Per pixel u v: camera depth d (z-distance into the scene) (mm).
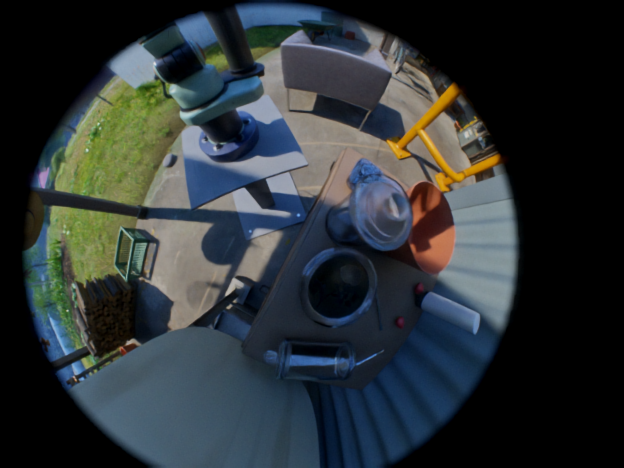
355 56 250
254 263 1093
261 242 1082
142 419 71
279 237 1065
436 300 165
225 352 376
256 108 353
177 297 1197
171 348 284
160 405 125
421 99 681
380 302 244
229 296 913
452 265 192
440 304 151
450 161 742
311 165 1016
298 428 184
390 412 128
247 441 125
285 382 344
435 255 156
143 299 1269
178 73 93
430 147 520
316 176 1015
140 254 1240
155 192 1203
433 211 158
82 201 473
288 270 267
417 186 143
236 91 175
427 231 185
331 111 961
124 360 161
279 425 186
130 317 1210
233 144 320
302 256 262
